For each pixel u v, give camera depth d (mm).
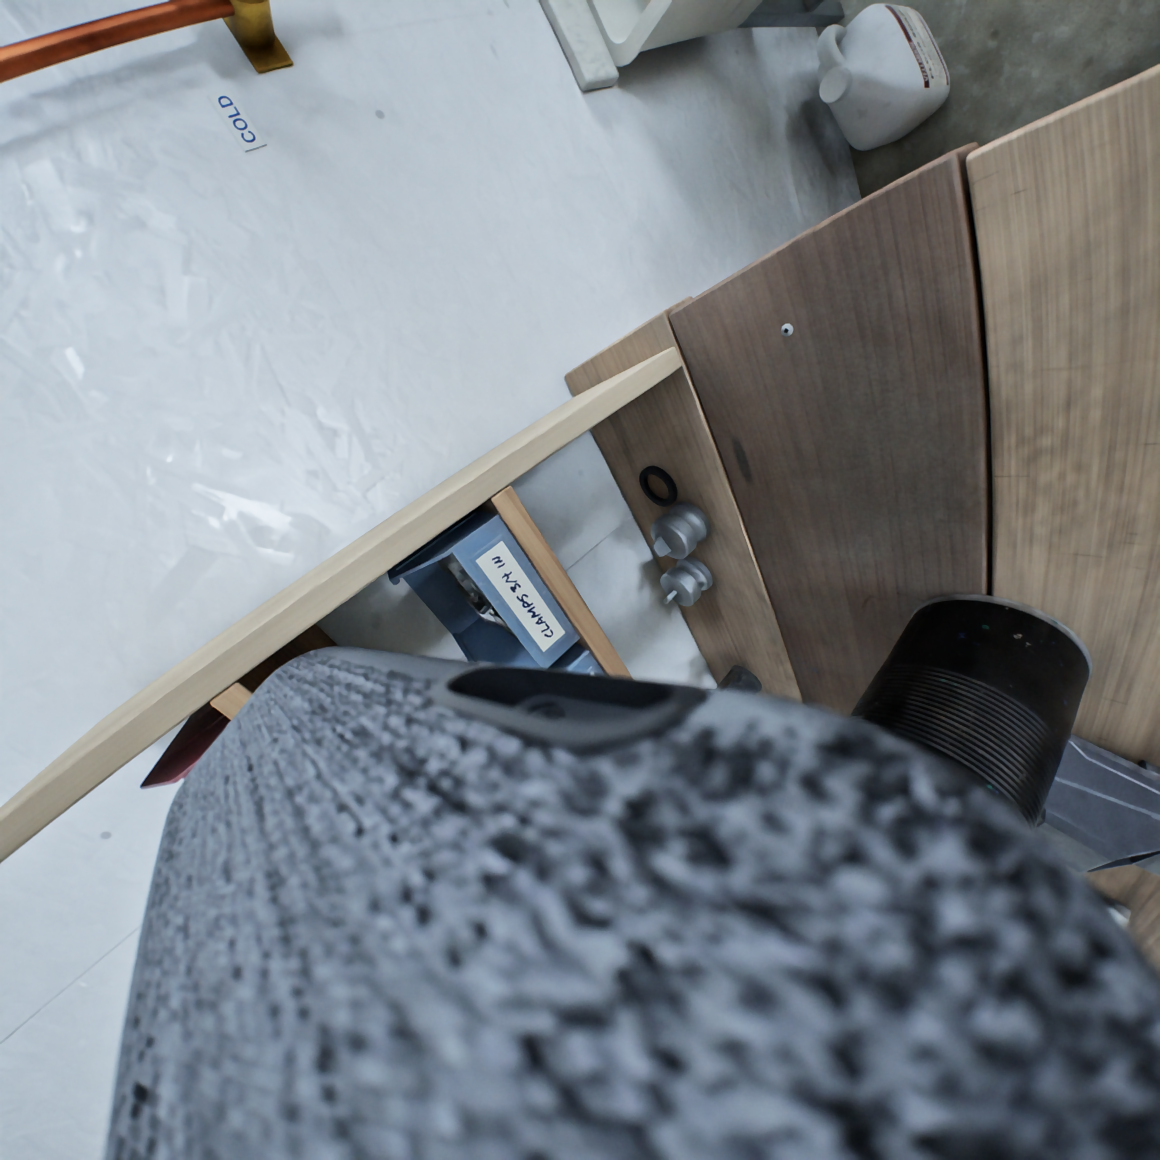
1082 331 130
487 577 251
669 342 295
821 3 467
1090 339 130
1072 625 195
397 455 369
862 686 372
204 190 266
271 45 260
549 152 388
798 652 422
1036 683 184
